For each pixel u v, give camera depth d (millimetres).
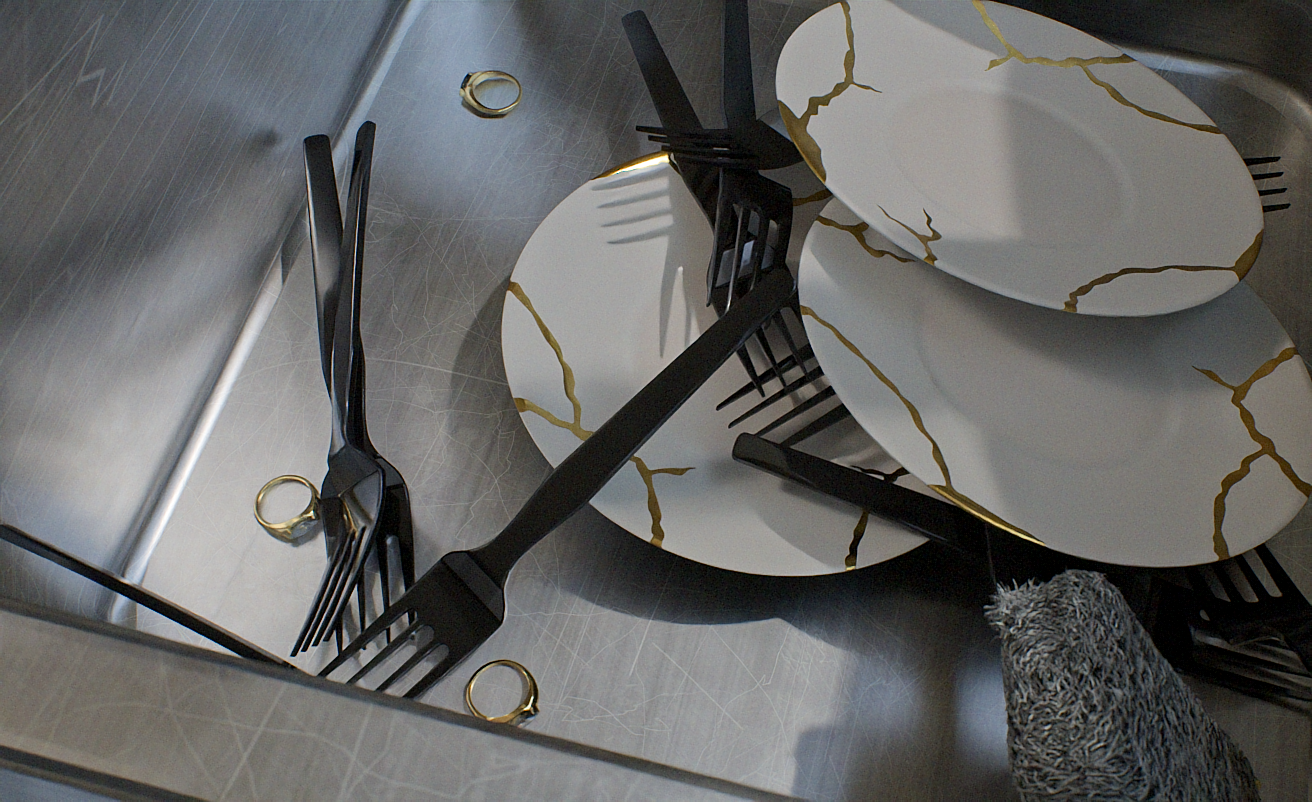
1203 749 328
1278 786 375
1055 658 309
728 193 426
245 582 410
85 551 392
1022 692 308
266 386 445
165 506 422
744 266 432
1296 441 400
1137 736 292
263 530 419
